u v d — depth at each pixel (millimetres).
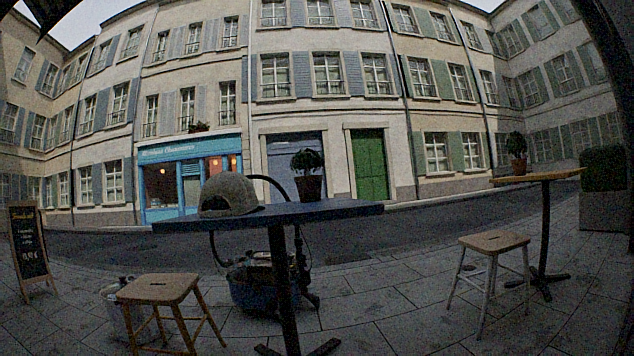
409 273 1747
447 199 6188
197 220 482
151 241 3909
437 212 4703
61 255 2000
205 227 481
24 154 3465
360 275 1875
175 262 2509
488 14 8101
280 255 758
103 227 5544
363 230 3868
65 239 3315
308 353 908
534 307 745
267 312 1215
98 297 1187
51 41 3435
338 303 1414
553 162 6752
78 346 471
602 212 940
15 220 531
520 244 768
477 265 1576
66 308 763
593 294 419
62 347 348
